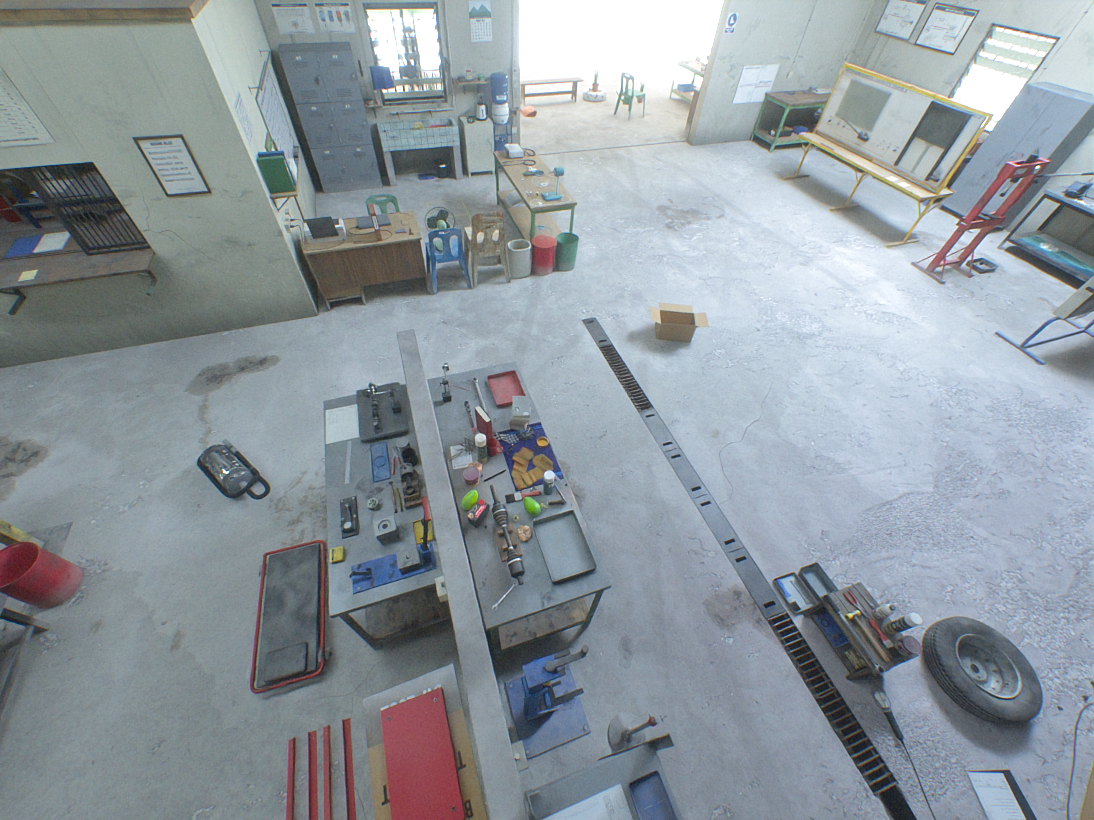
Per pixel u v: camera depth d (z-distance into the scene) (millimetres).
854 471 3925
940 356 4977
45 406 4088
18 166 3369
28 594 2818
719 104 8488
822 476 3879
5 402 4103
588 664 2874
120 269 3867
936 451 4101
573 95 10554
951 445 4154
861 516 3638
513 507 2652
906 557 3421
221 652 2847
